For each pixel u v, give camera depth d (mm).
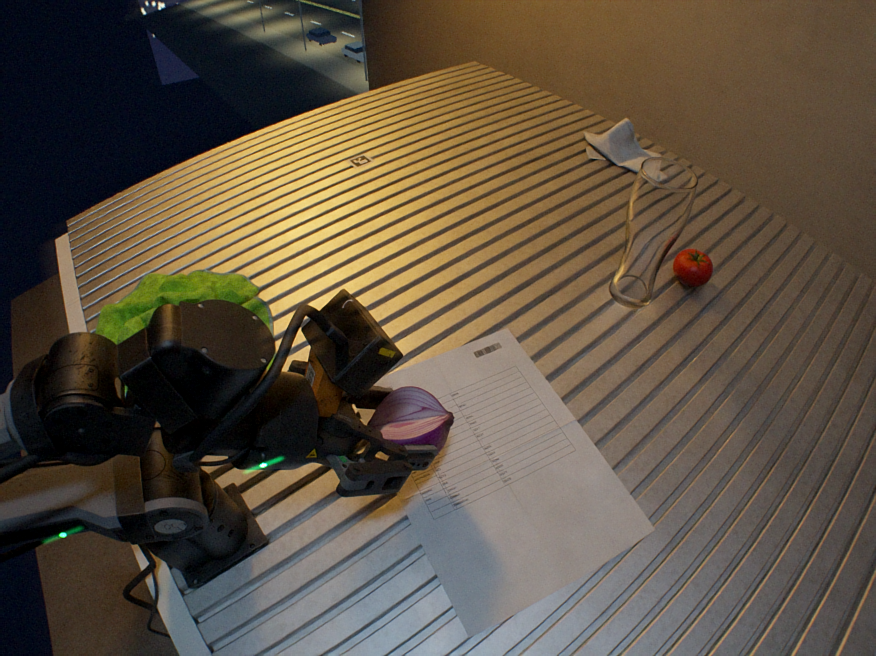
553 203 805
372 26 2222
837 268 710
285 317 644
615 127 890
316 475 509
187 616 397
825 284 683
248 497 480
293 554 443
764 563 415
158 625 1110
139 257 737
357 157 910
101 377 259
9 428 233
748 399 547
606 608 404
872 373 577
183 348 253
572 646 392
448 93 1106
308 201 818
